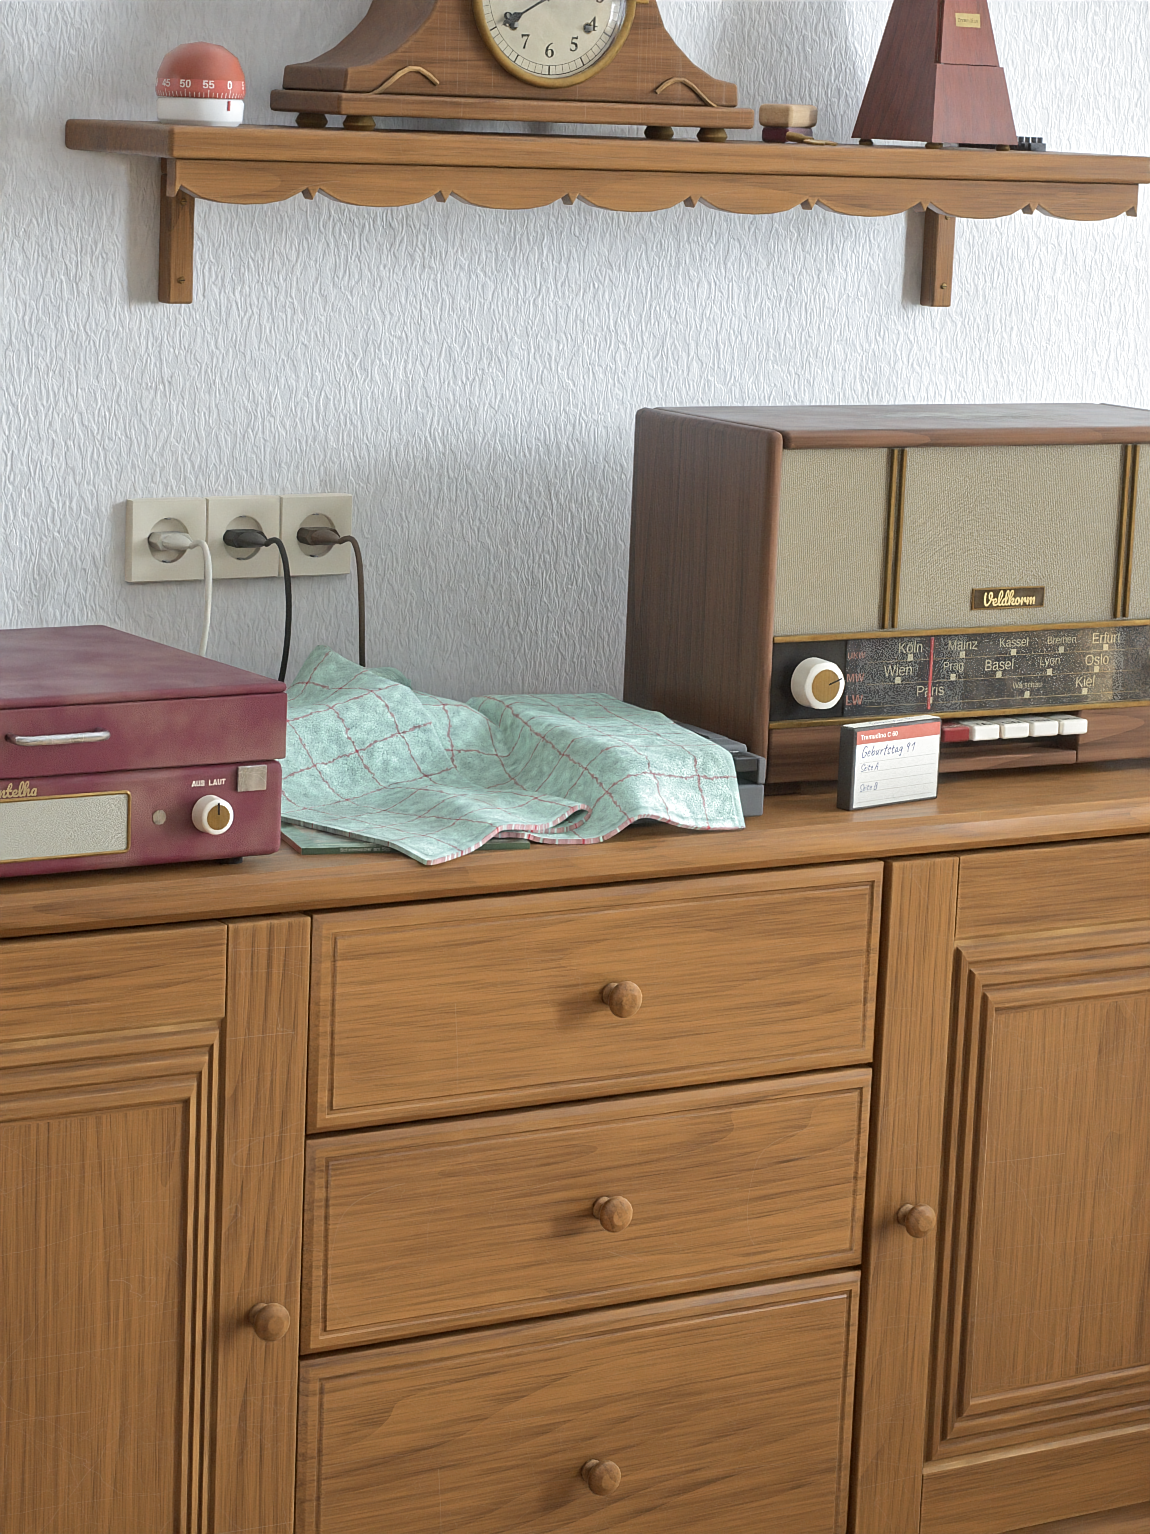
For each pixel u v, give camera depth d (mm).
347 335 3260
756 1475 3128
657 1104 3010
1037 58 3605
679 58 3199
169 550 3201
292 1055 2821
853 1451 3190
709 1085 3052
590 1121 2977
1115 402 3730
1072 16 3619
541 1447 3006
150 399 3170
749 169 3212
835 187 3274
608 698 3255
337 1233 2869
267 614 3265
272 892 2786
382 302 3272
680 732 3094
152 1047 2752
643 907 2970
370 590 3315
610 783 2984
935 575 3215
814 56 3468
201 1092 2775
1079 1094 3235
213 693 2759
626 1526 3065
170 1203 2776
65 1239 2735
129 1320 2775
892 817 3103
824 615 3164
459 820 2930
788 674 3160
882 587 3189
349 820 2950
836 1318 3145
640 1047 2990
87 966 2717
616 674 3469
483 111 3101
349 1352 2903
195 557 3206
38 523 3135
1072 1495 3324
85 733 2685
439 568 3349
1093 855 3209
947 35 3373
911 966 3123
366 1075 2858
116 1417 2783
